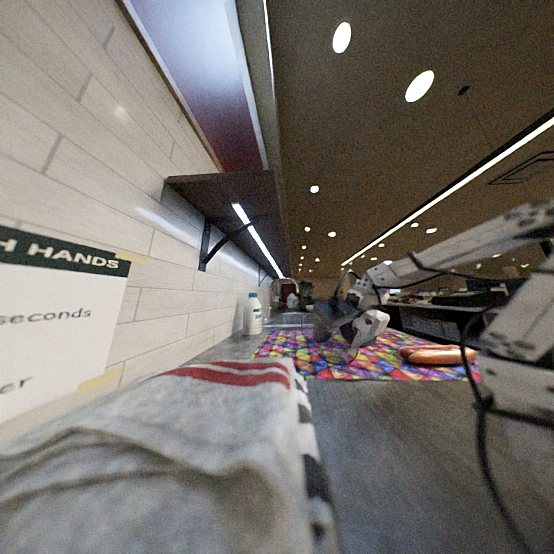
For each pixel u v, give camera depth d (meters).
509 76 1.084
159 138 0.235
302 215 2.894
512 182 2.090
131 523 0.059
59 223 0.131
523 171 1.894
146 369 0.203
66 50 0.139
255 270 0.792
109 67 0.172
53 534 0.057
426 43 0.937
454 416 0.144
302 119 1.330
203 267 0.332
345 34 0.900
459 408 0.154
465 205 2.638
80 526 0.058
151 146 0.221
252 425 0.082
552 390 0.079
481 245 0.103
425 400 0.167
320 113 1.288
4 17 0.109
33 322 0.116
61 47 0.136
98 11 0.164
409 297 2.290
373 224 3.294
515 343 0.089
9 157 0.109
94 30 0.160
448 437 0.123
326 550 0.060
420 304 1.701
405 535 0.073
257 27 0.716
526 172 1.910
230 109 0.518
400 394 0.177
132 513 0.062
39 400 0.117
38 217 0.121
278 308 1.583
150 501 0.065
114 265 0.169
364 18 0.850
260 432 0.074
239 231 0.350
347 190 2.228
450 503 0.084
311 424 0.109
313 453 0.090
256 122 0.990
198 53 0.341
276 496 0.054
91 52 0.157
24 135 0.116
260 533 0.053
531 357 0.084
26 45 0.118
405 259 0.152
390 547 0.070
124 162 0.185
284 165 1.792
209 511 0.062
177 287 0.261
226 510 0.062
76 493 0.067
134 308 0.190
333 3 0.806
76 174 0.143
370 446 0.116
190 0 0.319
